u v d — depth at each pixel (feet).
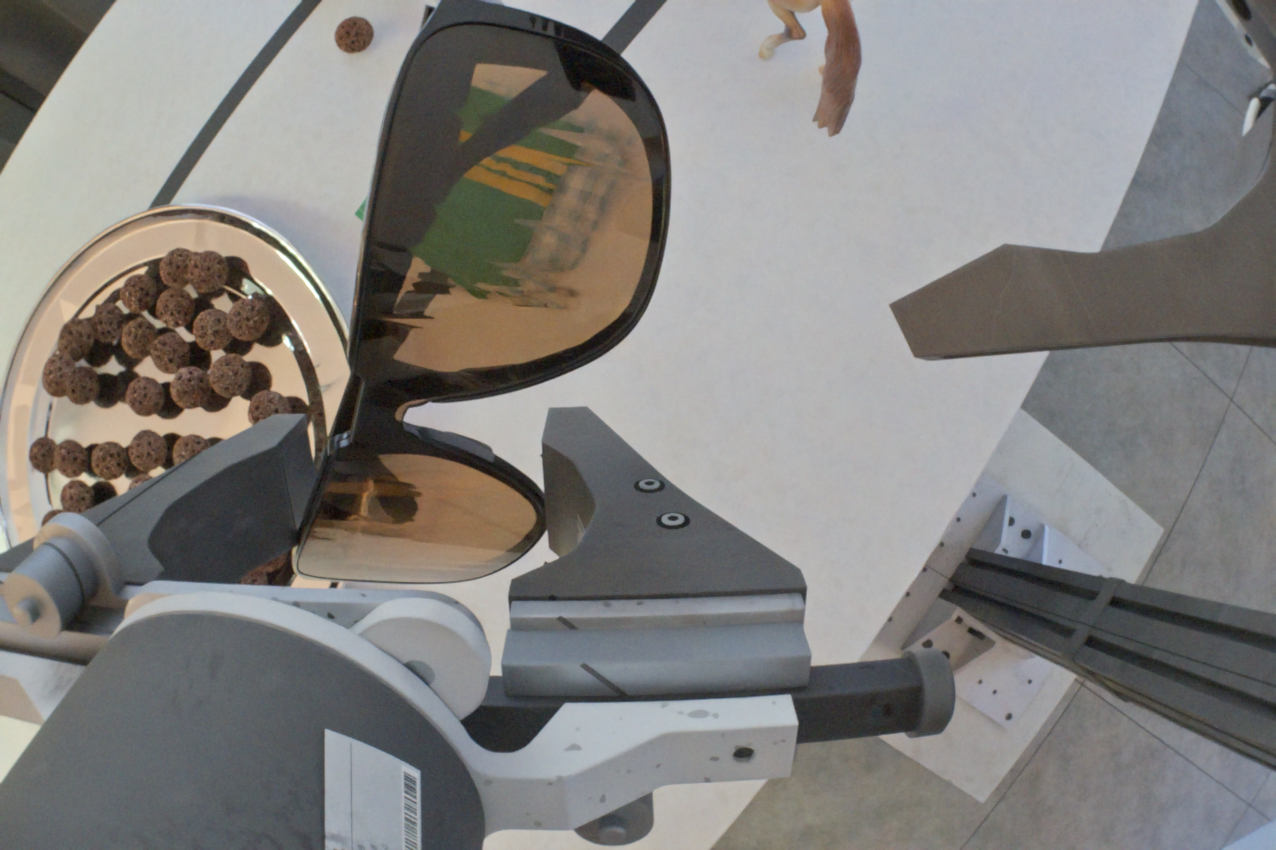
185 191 1.686
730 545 0.401
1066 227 1.515
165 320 1.582
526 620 0.351
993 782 2.423
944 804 3.880
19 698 0.315
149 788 0.175
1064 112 1.532
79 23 2.372
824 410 1.531
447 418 1.589
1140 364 3.966
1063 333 0.331
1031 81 1.543
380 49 1.669
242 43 1.708
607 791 0.301
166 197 1.689
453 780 0.265
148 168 1.703
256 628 0.254
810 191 1.565
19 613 0.297
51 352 1.648
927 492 1.503
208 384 1.594
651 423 1.556
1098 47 1.535
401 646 0.280
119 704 0.205
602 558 0.393
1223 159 3.990
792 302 1.551
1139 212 4.024
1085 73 1.534
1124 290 0.316
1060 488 2.484
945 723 0.324
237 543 0.519
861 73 1.575
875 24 1.581
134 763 0.182
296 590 0.296
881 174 1.556
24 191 1.745
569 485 0.518
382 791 0.225
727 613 0.350
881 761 3.934
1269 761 0.832
